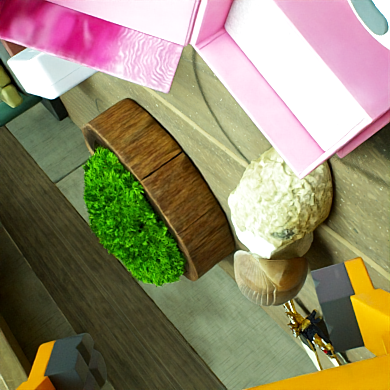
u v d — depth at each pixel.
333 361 0.377
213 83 0.286
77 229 0.602
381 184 0.216
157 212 0.402
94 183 0.405
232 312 0.501
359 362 0.126
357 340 0.164
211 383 0.466
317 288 0.164
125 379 0.486
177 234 0.393
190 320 0.506
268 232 0.258
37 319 0.546
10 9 0.217
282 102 0.219
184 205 0.392
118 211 0.401
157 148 0.392
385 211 0.225
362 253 0.269
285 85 0.211
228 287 0.517
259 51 0.211
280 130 0.217
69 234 0.601
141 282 0.543
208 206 0.398
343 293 0.158
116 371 0.492
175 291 0.528
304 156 0.216
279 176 0.239
